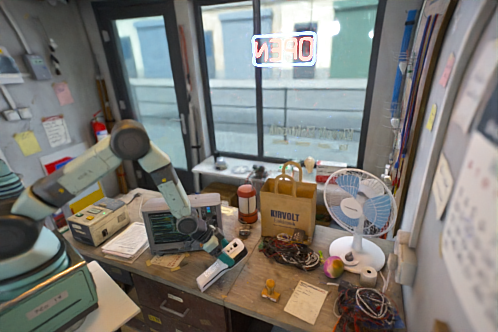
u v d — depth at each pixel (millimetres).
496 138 444
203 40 2680
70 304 821
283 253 1188
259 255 1185
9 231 708
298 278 1063
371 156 2344
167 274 1119
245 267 1128
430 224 731
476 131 516
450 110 697
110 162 761
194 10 2583
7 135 2579
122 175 3622
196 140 2949
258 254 1191
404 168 1208
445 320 566
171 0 2532
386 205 920
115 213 1360
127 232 1352
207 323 1099
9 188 1841
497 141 439
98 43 3085
